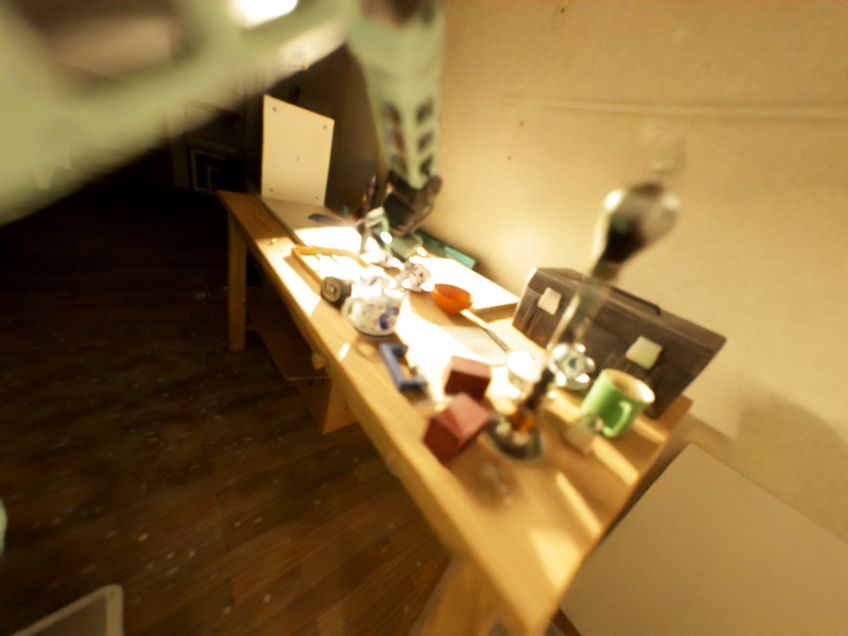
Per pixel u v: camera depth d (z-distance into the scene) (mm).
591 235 936
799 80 647
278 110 1182
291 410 1331
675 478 817
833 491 658
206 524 906
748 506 734
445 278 1019
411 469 393
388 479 1177
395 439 416
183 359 1414
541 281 781
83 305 1553
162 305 1710
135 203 2887
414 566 953
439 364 600
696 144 752
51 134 101
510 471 419
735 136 708
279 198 1329
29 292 1540
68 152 106
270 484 1043
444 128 1345
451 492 367
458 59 1259
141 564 809
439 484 372
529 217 1082
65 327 1406
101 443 1026
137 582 782
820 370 651
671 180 789
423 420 457
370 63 298
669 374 601
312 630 782
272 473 1076
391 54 270
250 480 1037
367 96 1765
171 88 121
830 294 635
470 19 1202
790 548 696
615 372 570
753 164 691
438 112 381
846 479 646
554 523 370
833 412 646
